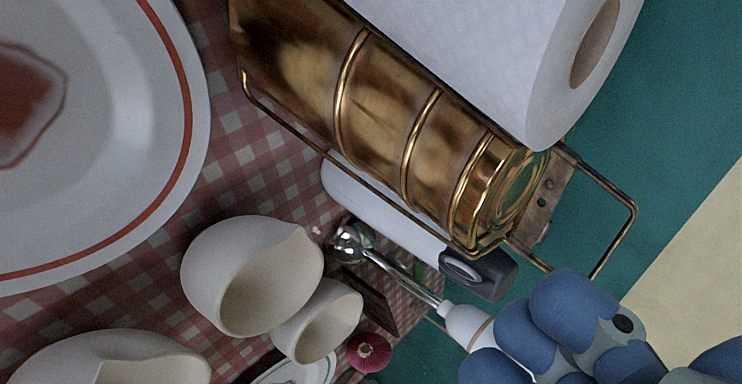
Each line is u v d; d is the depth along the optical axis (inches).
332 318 24.08
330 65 11.62
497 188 12.80
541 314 3.56
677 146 22.02
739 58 18.10
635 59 20.01
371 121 12.03
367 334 31.03
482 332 22.19
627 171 24.43
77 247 11.88
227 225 14.72
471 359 4.26
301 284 18.63
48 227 11.26
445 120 11.72
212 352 19.77
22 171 10.46
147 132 11.66
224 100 13.31
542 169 15.41
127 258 13.88
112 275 13.84
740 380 2.63
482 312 22.76
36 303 12.64
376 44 11.46
